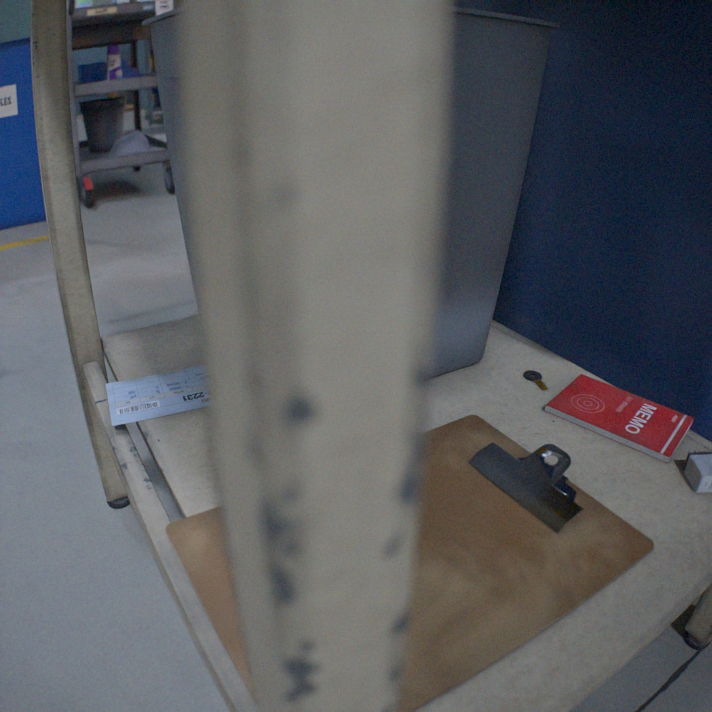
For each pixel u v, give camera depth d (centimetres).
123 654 61.3
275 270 10.1
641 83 62.7
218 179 10.6
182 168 57.5
